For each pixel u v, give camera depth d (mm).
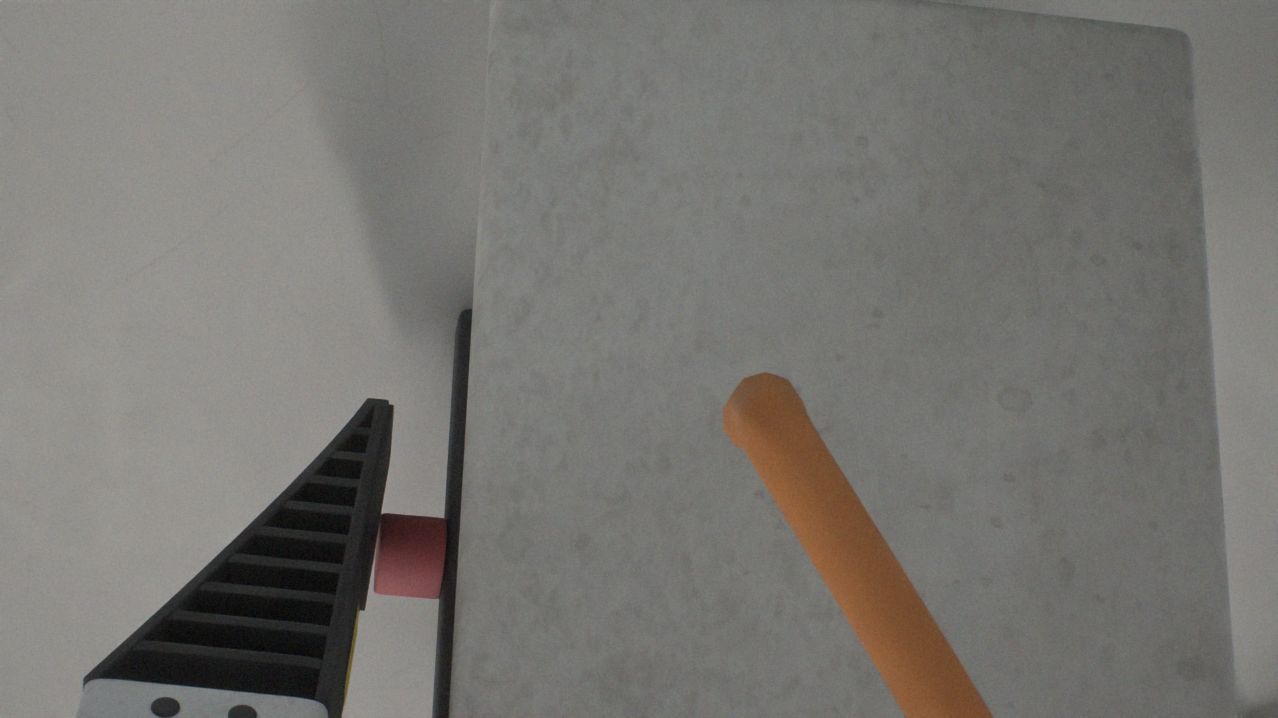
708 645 441
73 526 583
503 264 464
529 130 475
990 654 447
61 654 593
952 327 471
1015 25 498
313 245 563
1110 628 452
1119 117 493
